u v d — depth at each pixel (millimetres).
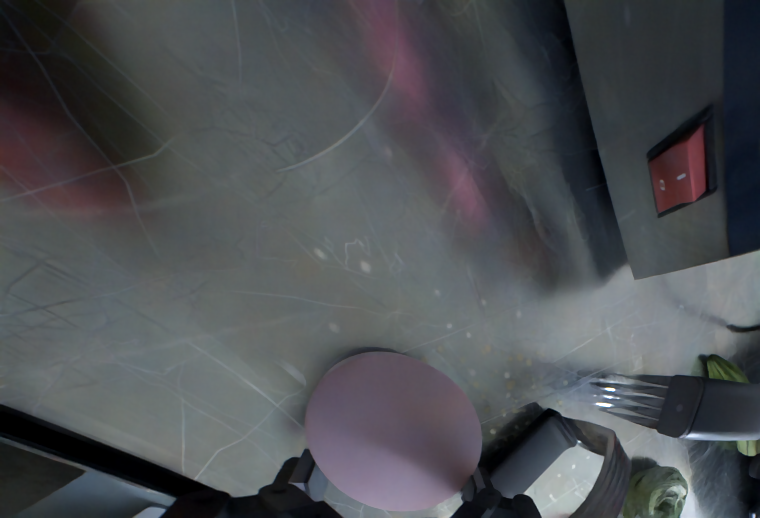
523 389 266
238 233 166
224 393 185
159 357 171
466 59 180
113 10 141
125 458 238
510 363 251
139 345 168
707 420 208
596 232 242
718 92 152
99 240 154
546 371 269
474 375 242
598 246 247
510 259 222
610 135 194
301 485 142
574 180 222
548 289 242
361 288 192
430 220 194
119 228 154
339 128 168
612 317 277
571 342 269
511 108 194
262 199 165
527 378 263
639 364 314
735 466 489
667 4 150
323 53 160
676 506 390
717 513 528
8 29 137
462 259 209
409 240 193
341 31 160
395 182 182
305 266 179
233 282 171
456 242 204
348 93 166
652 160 181
